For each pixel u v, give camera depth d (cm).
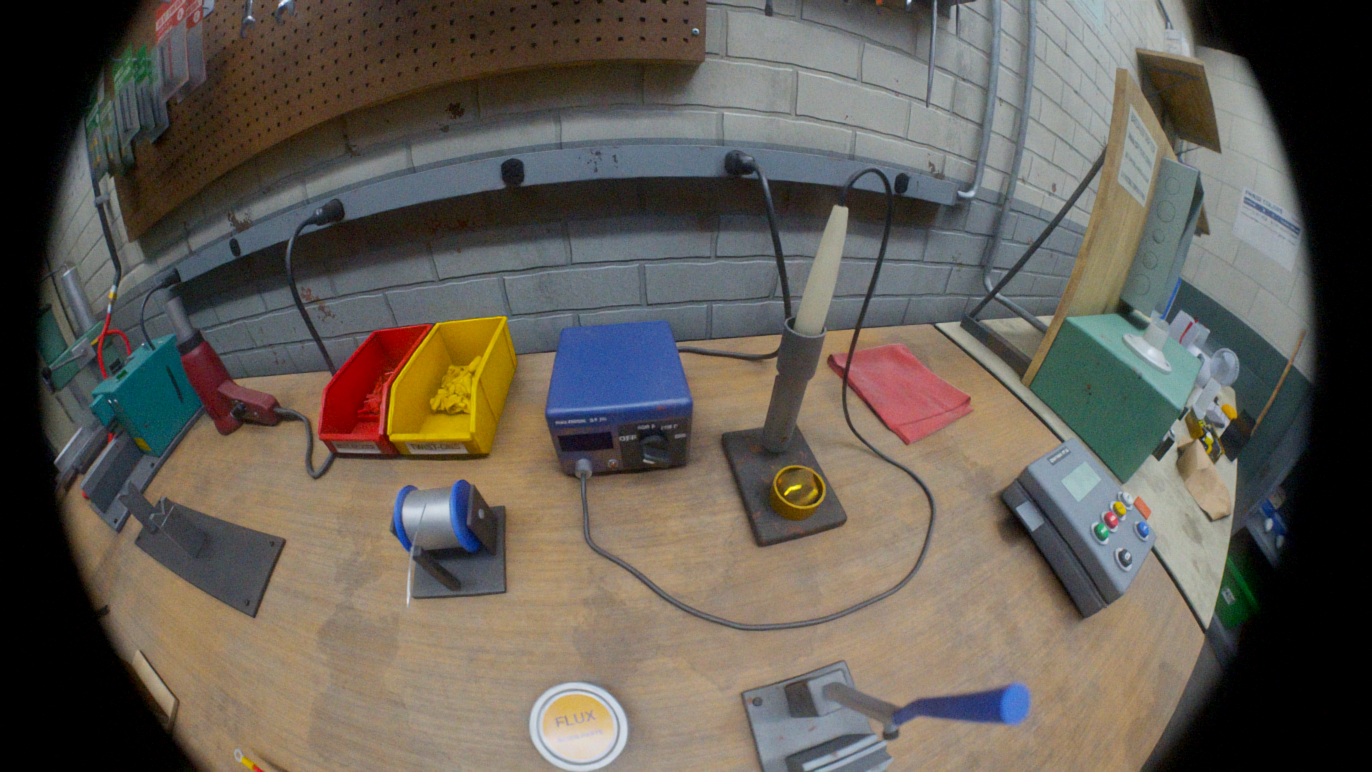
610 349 36.3
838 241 22.4
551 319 53.1
